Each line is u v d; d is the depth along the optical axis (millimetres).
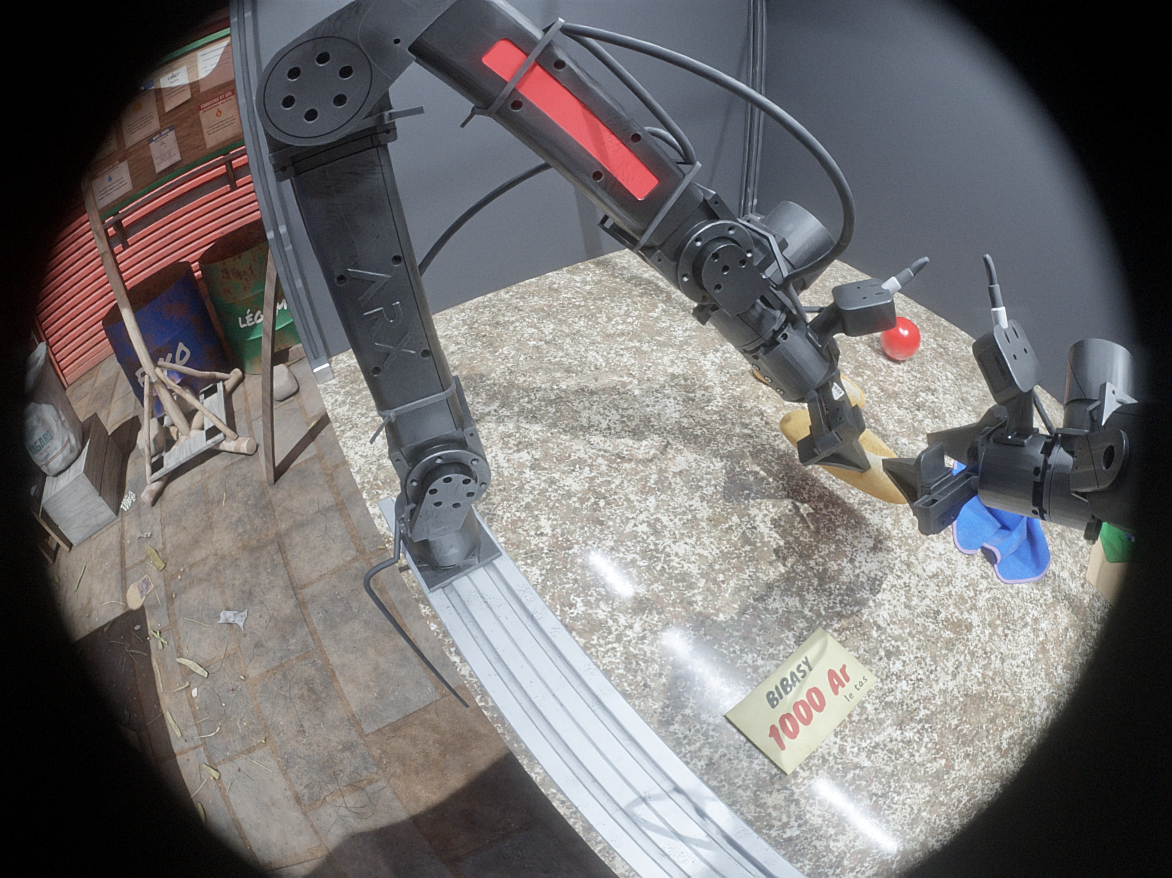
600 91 214
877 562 438
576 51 646
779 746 314
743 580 440
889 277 862
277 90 142
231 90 1494
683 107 827
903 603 399
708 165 952
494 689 334
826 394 375
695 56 762
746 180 1026
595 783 283
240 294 1714
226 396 1862
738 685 364
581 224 869
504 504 516
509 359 699
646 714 352
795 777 294
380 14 138
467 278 801
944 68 513
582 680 341
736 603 423
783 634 395
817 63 726
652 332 739
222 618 1114
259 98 140
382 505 464
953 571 415
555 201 810
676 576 448
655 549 471
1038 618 345
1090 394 178
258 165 473
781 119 160
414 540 351
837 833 246
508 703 325
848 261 931
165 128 1360
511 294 838
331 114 161
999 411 299
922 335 743
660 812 258
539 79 200
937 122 595
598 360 691
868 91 676
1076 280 492
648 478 536
